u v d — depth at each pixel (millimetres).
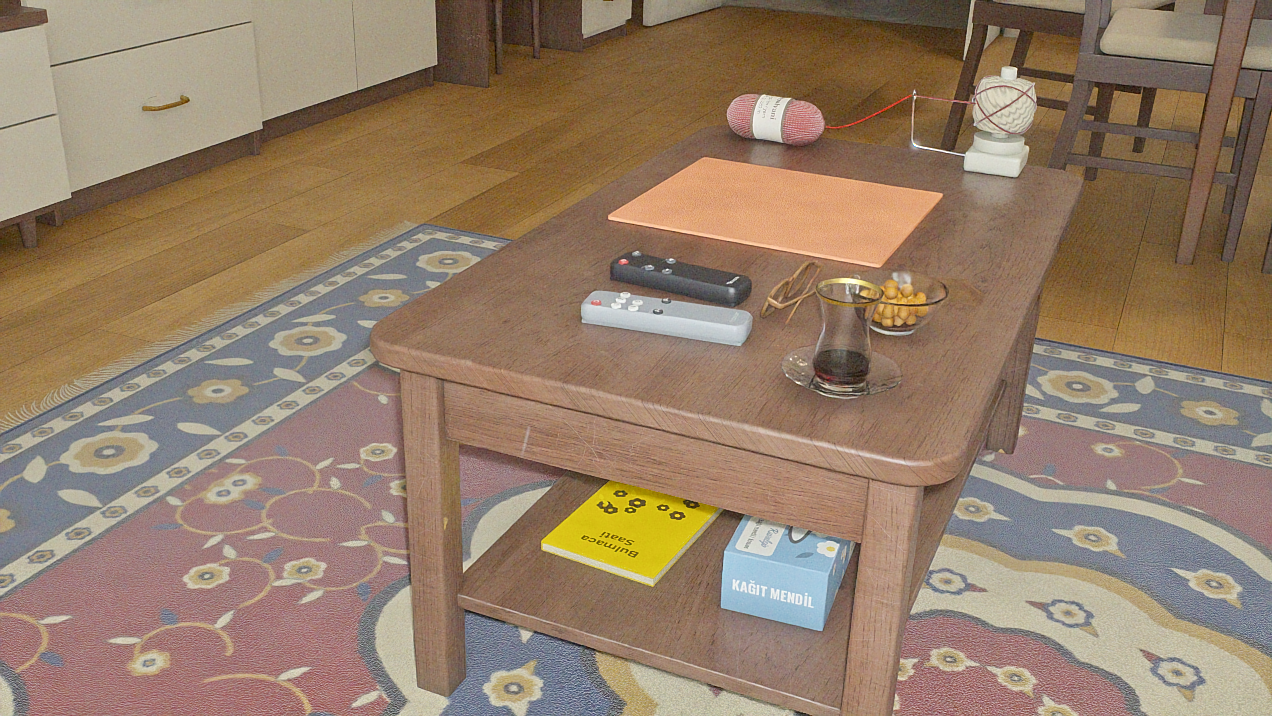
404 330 1281
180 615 1575
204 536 1737
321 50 3665
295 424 2041
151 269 2654
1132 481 1952
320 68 3677
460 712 1428
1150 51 2787
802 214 1646
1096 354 2389
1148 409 2182
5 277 2590
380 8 3885
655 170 1828
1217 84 2697
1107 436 2086
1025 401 2196
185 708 1421
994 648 1563
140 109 3012
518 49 4879
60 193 2719
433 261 2736
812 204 1686
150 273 2633
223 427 2025
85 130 2874
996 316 1361
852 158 1917
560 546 1493
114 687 1450
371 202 3107
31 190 2648
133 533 1739
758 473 1184
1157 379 2295
